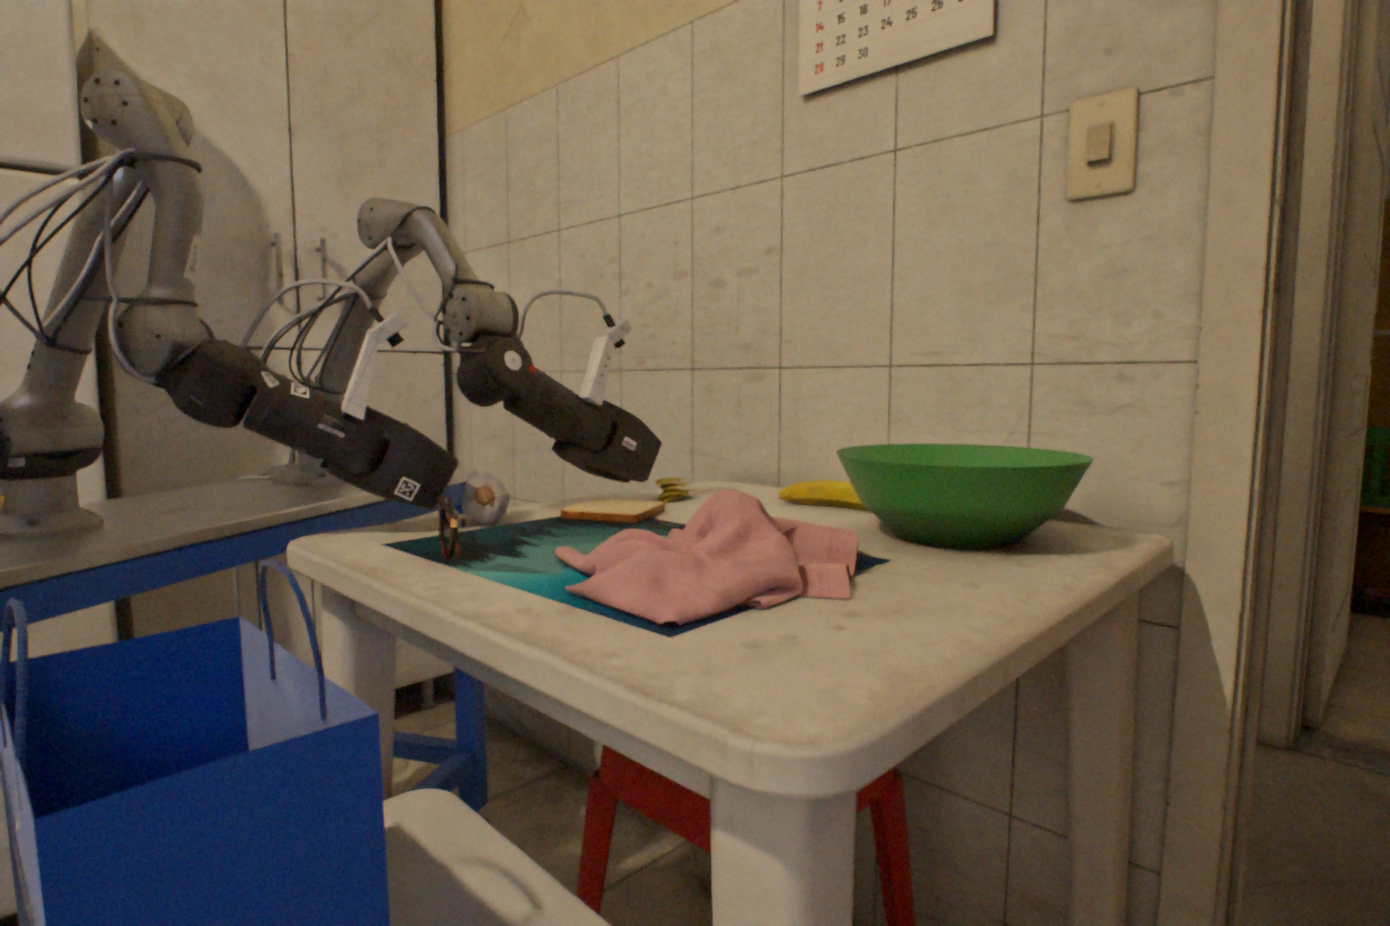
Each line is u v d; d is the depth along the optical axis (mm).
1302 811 1534
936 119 1012
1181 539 847
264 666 596
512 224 1741
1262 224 765
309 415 775
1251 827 1481
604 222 1511
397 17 1797
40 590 663
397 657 1915
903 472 722
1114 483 892
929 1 992
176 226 731
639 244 1443
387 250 1002
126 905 365
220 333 1586
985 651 470
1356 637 2586
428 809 775
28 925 454
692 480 1389
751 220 1248
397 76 1808
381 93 1785
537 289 1689
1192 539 830
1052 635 535
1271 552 841
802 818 382
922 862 1109
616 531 848
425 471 826
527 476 1772
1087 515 915
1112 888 832
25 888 436
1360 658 2388
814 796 351
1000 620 531
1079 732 833
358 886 450
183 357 733
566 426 945
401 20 1804
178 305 743
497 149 1763
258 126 1606
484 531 847
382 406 1843
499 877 668
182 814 381
